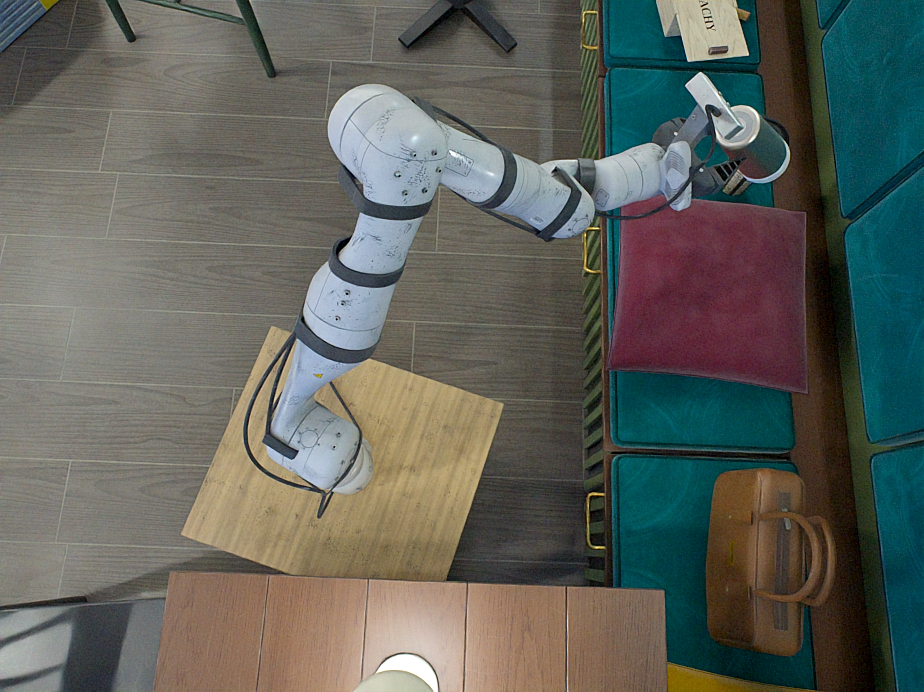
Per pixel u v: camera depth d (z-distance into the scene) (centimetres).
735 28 152.1
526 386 184.3
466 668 97.0
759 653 125.0
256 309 188.4
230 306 188.5
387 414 123.4
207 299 188.9
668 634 125.5
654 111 154.4
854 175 131.8
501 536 174.0
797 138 159.7
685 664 124.2
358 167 66.6
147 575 169.7
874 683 129.2
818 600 99.2
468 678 96.7
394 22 214.0
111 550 171.1
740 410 136.8
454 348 186.7
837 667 129.7
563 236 92.6
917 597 109.0
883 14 124.4
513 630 98.5
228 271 191.2
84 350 184.4
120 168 198.8
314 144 202.2
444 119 205.3
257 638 97.5
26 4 204.8
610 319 143.2
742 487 117.5
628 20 160.7
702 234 133.9
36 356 183.7
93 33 210.7
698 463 134.0
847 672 129.5
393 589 99.6
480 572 171.6
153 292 189.1
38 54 208.3
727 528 118.7
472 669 97.0
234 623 98.0
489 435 122.7
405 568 116.5
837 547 135.5
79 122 202.5
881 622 128.0
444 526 118.4
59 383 181.9
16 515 172.8
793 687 123.6
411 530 118.2
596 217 174.2
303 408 90.6
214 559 171.1
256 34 190.4
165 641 97.1
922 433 111.3
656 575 128.2
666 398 137.1
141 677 122.3
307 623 98.2
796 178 156.9
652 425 135.6
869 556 132.6
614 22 160.6
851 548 135.5
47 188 196.7
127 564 170.3
